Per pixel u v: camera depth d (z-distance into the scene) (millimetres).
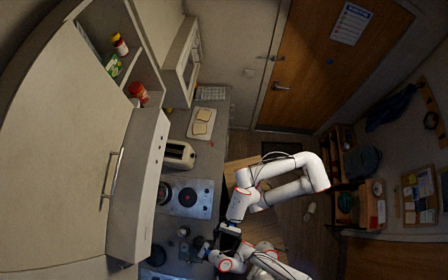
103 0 349
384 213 1165
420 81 811
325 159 2212
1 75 170
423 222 705
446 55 476
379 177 1372
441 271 354
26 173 167
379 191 1234
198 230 1126
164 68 726
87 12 372
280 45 1066
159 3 557
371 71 1072
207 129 1381
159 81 776
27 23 201
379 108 1260
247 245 829
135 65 666
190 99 1049
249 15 876
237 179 844
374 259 1145
